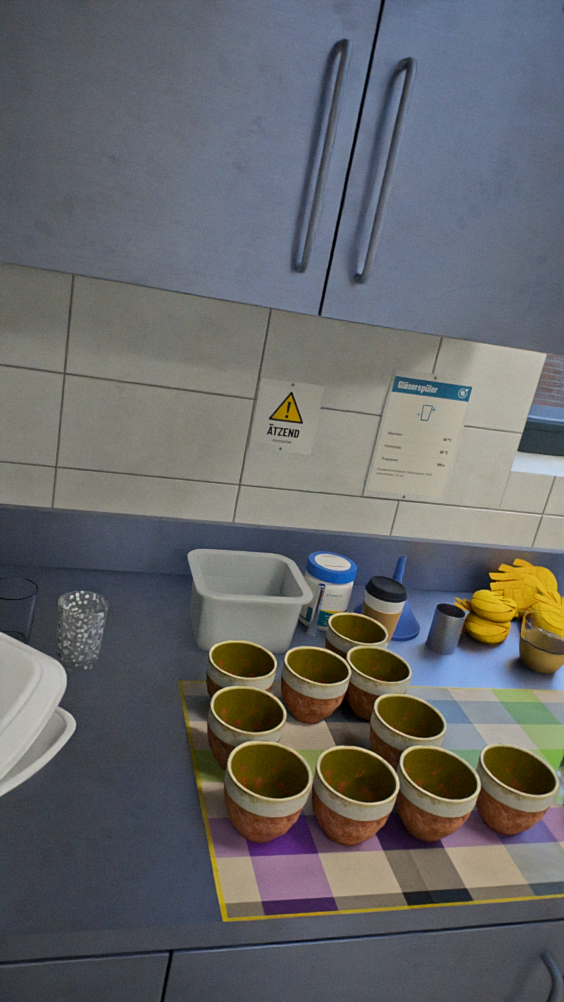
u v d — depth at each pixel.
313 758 0.914
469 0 0.799
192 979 0.698
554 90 0.854
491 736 1.028
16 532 1.211
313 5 0.767
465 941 0.770
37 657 0.802
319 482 1.324
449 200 0.873
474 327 0.937
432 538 1.422
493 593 1.306
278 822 0.741
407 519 1.394
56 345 1.138
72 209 0.785
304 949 0.718
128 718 0.921
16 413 1.161
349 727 0.986
